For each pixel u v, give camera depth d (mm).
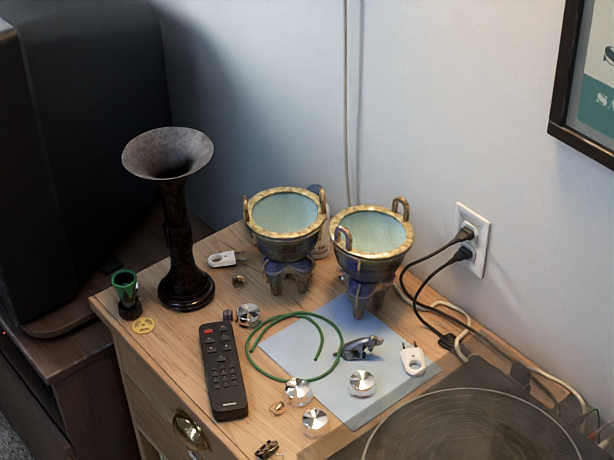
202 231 1907
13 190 1533
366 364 1464
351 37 1477
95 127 1646
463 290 1532
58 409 1874
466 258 1463
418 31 1345
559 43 1118
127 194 1801
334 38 1514
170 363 1479
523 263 1382
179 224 1484
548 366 1436
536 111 1228
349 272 1460
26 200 1560
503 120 1286
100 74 1610
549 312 1381
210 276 1610
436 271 1438
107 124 1673
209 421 1387
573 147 1174
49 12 1506
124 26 1647
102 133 1669
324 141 1671
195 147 1446
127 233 1908
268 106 1772
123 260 1844
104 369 1758
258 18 1667
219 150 2012
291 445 1350
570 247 1286
